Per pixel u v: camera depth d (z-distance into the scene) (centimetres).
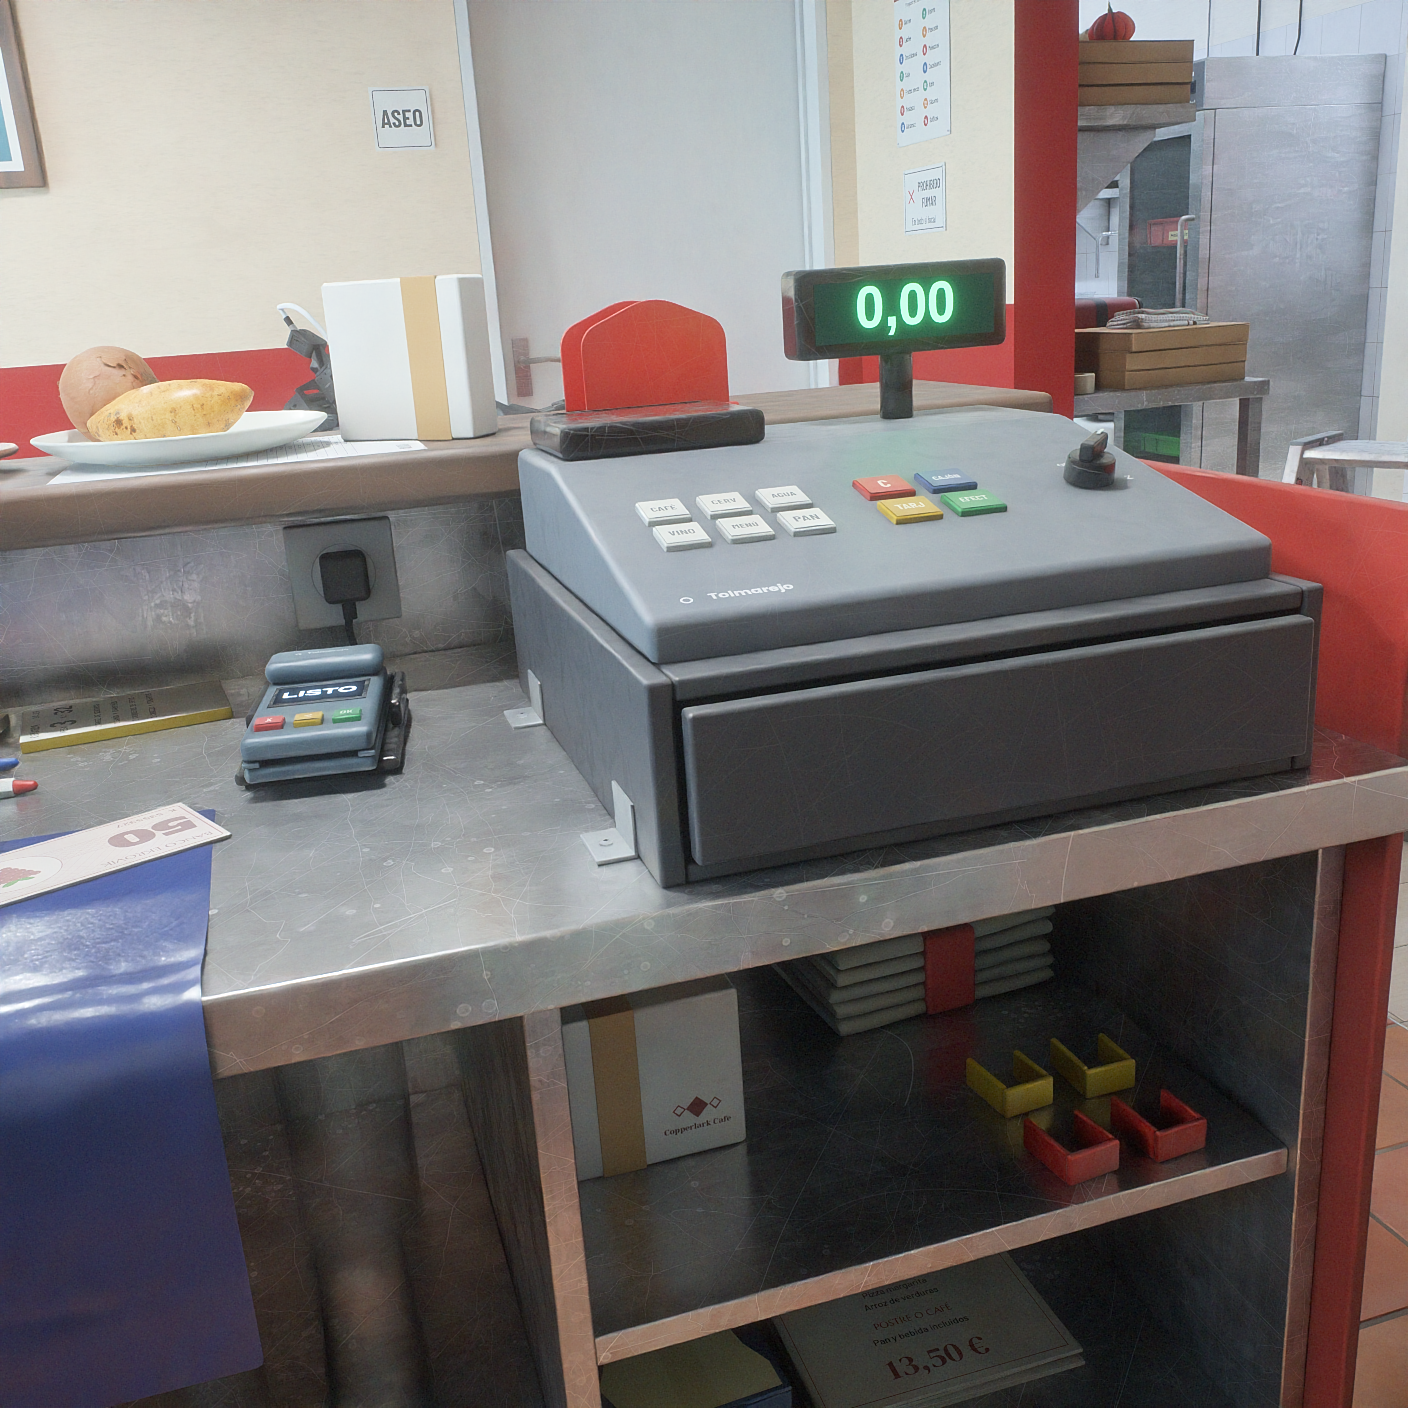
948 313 95.9
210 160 315.8
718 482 82.0
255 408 332.4
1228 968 93.1
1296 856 84.8
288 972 61.0
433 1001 62.3
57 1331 58.9
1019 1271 112.7
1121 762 71.4
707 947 65.8
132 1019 58.1
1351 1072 85.8
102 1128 57.5
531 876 69.4
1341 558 80.3
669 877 66.7
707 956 66.0
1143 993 103.7
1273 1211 92.2
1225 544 75.0
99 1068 57.3
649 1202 88.3
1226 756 73.3
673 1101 91.0
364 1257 104.6
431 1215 108.9
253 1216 110.2
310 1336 96.9
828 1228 84.8
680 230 362.7
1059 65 285.3
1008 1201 86.1
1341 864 83.5
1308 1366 94.3
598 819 76.4
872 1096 98.1
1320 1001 86.0
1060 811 72.7
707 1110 92.0
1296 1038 87.3
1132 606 71.9
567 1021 87.5
